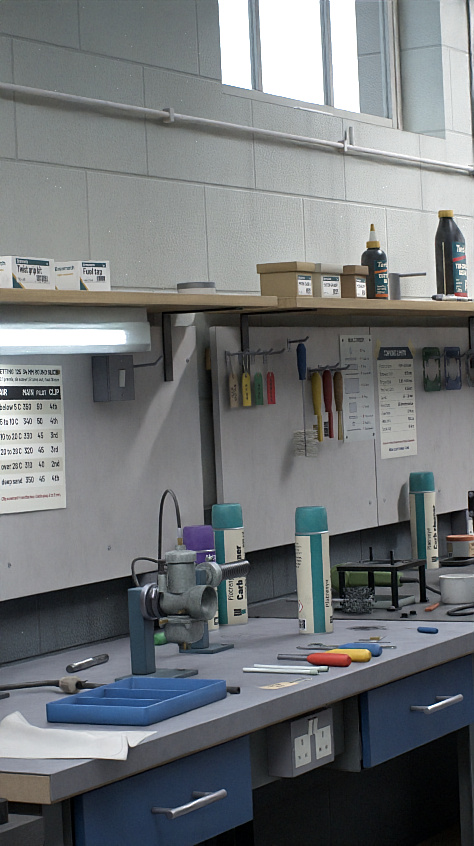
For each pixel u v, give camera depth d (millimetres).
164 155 4122
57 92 3763
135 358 3937
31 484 3615
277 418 4440
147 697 3071
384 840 4934
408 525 5109
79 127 3852
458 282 5036
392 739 3488
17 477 3579
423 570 4279
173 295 3695
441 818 5236
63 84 3809
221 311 4204
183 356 4096
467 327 5391
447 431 5254
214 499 4259
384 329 4936
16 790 2587
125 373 3833
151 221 4071
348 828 4764
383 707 3460
